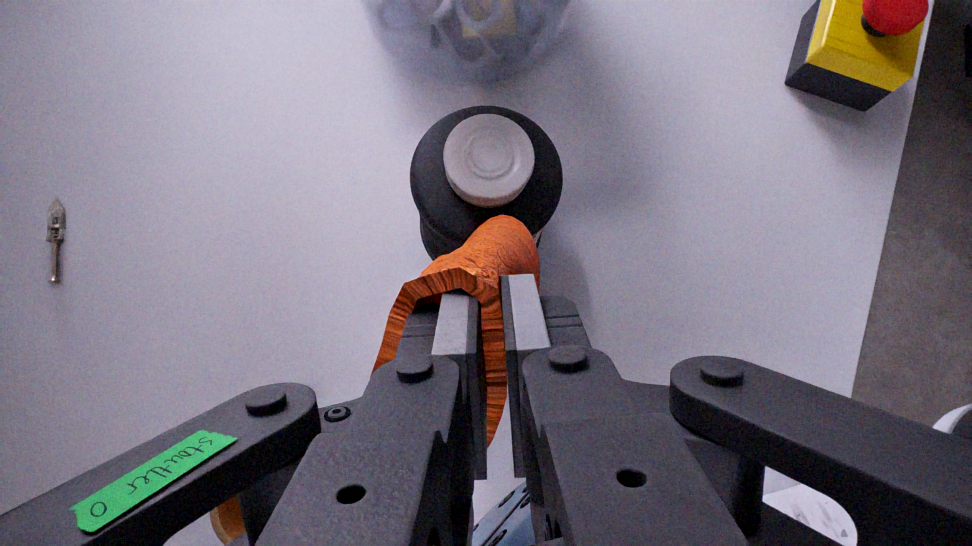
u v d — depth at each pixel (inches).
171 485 2.43
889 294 54.18
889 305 53.93
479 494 15.90
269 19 19.01
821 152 18.56
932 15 61.28
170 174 17.70
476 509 15.81
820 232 17.94
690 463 2.01
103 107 18.13
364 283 17.13
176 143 17.93
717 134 18.58
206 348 16.55
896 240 55.41
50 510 2.34
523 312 3.96
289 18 19.04
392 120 18.34
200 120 18.13
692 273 17.51
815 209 18.11
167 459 2.58
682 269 17.53
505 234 8.17
